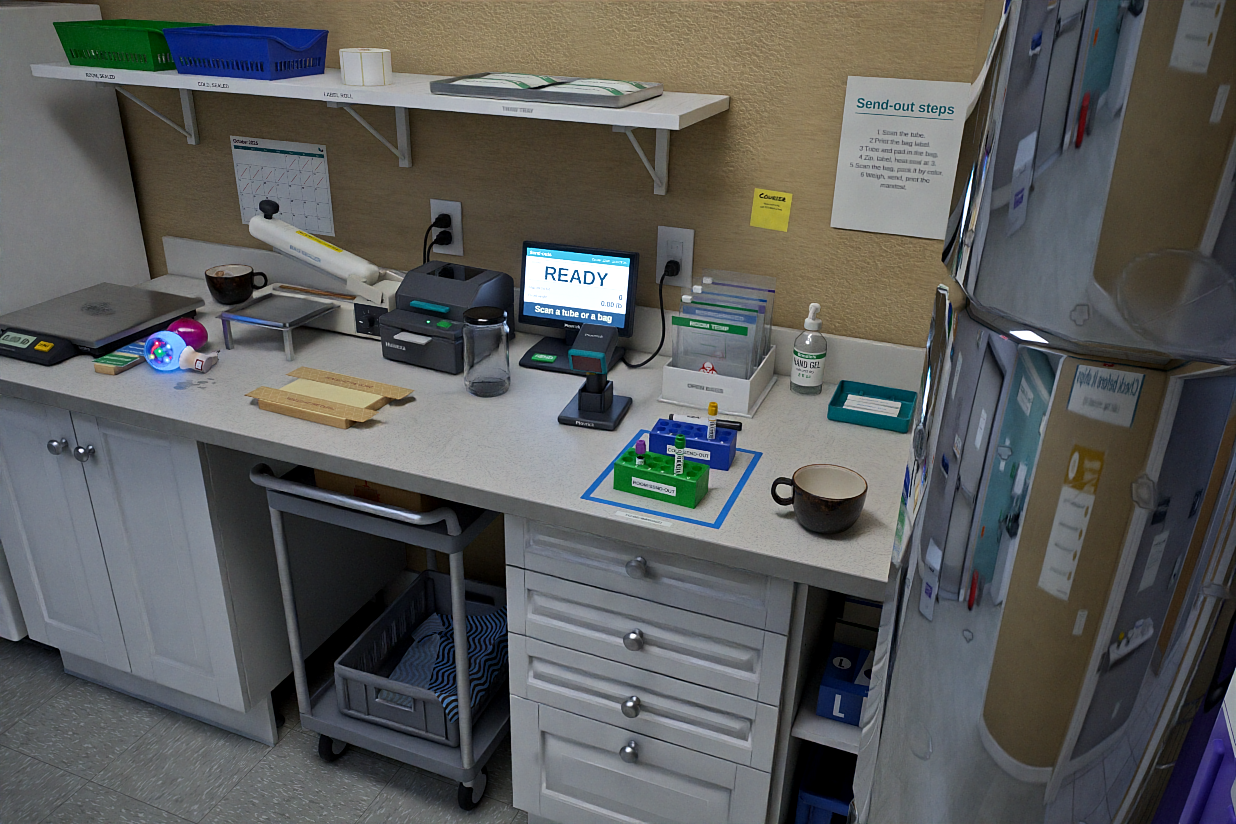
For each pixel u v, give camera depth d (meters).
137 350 2.009
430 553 2.513
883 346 1.911
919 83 1.719
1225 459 0.055
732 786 1.673
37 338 2.014
